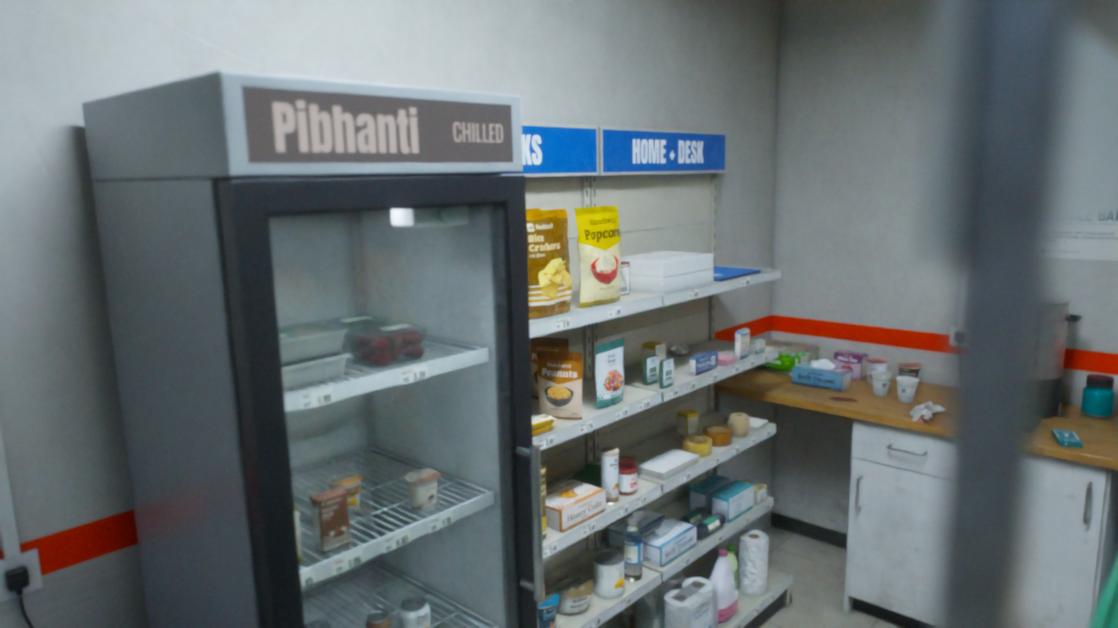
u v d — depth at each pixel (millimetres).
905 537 2941
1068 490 2550
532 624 1709
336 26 1908
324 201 1224
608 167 2579
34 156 1473
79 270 1549
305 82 1183
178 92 1184
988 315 262
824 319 3612
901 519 2942
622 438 2887
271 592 1228
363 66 1975
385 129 1297
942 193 258
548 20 2445
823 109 3470
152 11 1598
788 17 3516
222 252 1176
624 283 2463
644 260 2515
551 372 2242
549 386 2248
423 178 1361
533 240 2042
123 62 1568
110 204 1453
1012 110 248
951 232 259
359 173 1270
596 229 2238
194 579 1446
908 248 3311
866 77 3324
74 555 1598
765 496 3186
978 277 262
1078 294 2920
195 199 1199
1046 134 243
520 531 1647
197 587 1441
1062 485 2560
